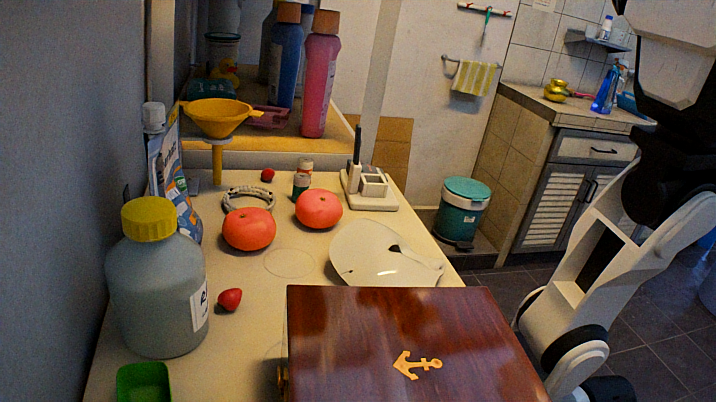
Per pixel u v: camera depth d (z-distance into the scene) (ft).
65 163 1.131
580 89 6.921
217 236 1.878
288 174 2.538
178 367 1.223
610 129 5.642
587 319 2.325
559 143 5.559
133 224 1.056
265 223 1.777
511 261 6.711
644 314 5.964
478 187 6.293
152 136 1.309
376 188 2.287
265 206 2.172
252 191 2.222
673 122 1.818
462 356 1.012
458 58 6.169
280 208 2.176
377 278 1.606
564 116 5.325
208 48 3.909
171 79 2.200
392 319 1.104
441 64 6.162
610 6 6.200
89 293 1.334
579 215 6.418
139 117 2.136
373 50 2.384
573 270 2.518
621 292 2.252
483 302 1.212
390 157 6.594
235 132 2.769
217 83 3.191
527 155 5.870
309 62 2.581
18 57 0.793
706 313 6.117
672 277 7.043
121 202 1.815
